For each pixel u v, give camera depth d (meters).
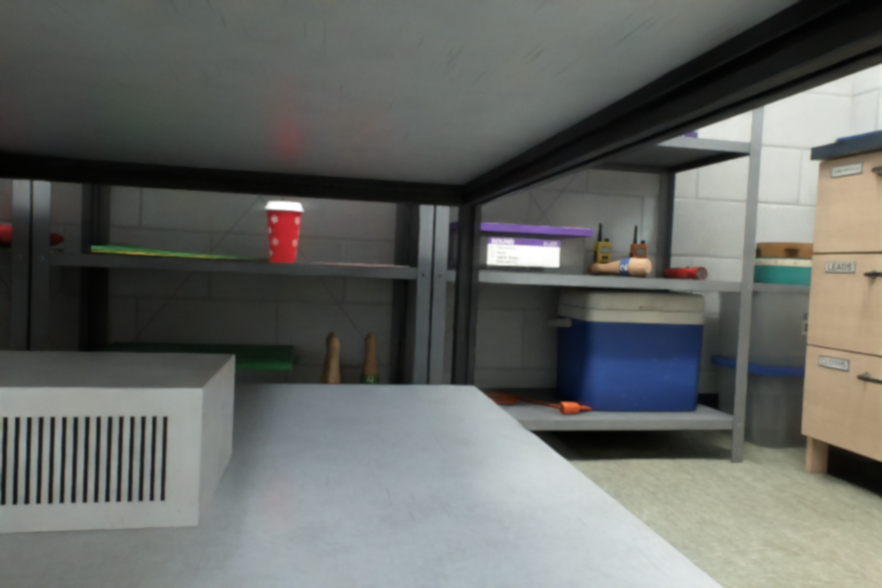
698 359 1.898
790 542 1.287
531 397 2.005
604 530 0.692
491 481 0.834
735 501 1.507
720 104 0.546
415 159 1.165
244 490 0.765
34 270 1.456
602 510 0.750
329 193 1.441
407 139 0.985
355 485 0.797
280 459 0.890
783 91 0.503
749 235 1.802
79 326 1.893
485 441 1.027
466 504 0.749
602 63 0.595
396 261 2.064
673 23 0.496
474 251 1.503
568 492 0.806
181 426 0.649
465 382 1.524
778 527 1.362
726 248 2.315
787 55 0.456
